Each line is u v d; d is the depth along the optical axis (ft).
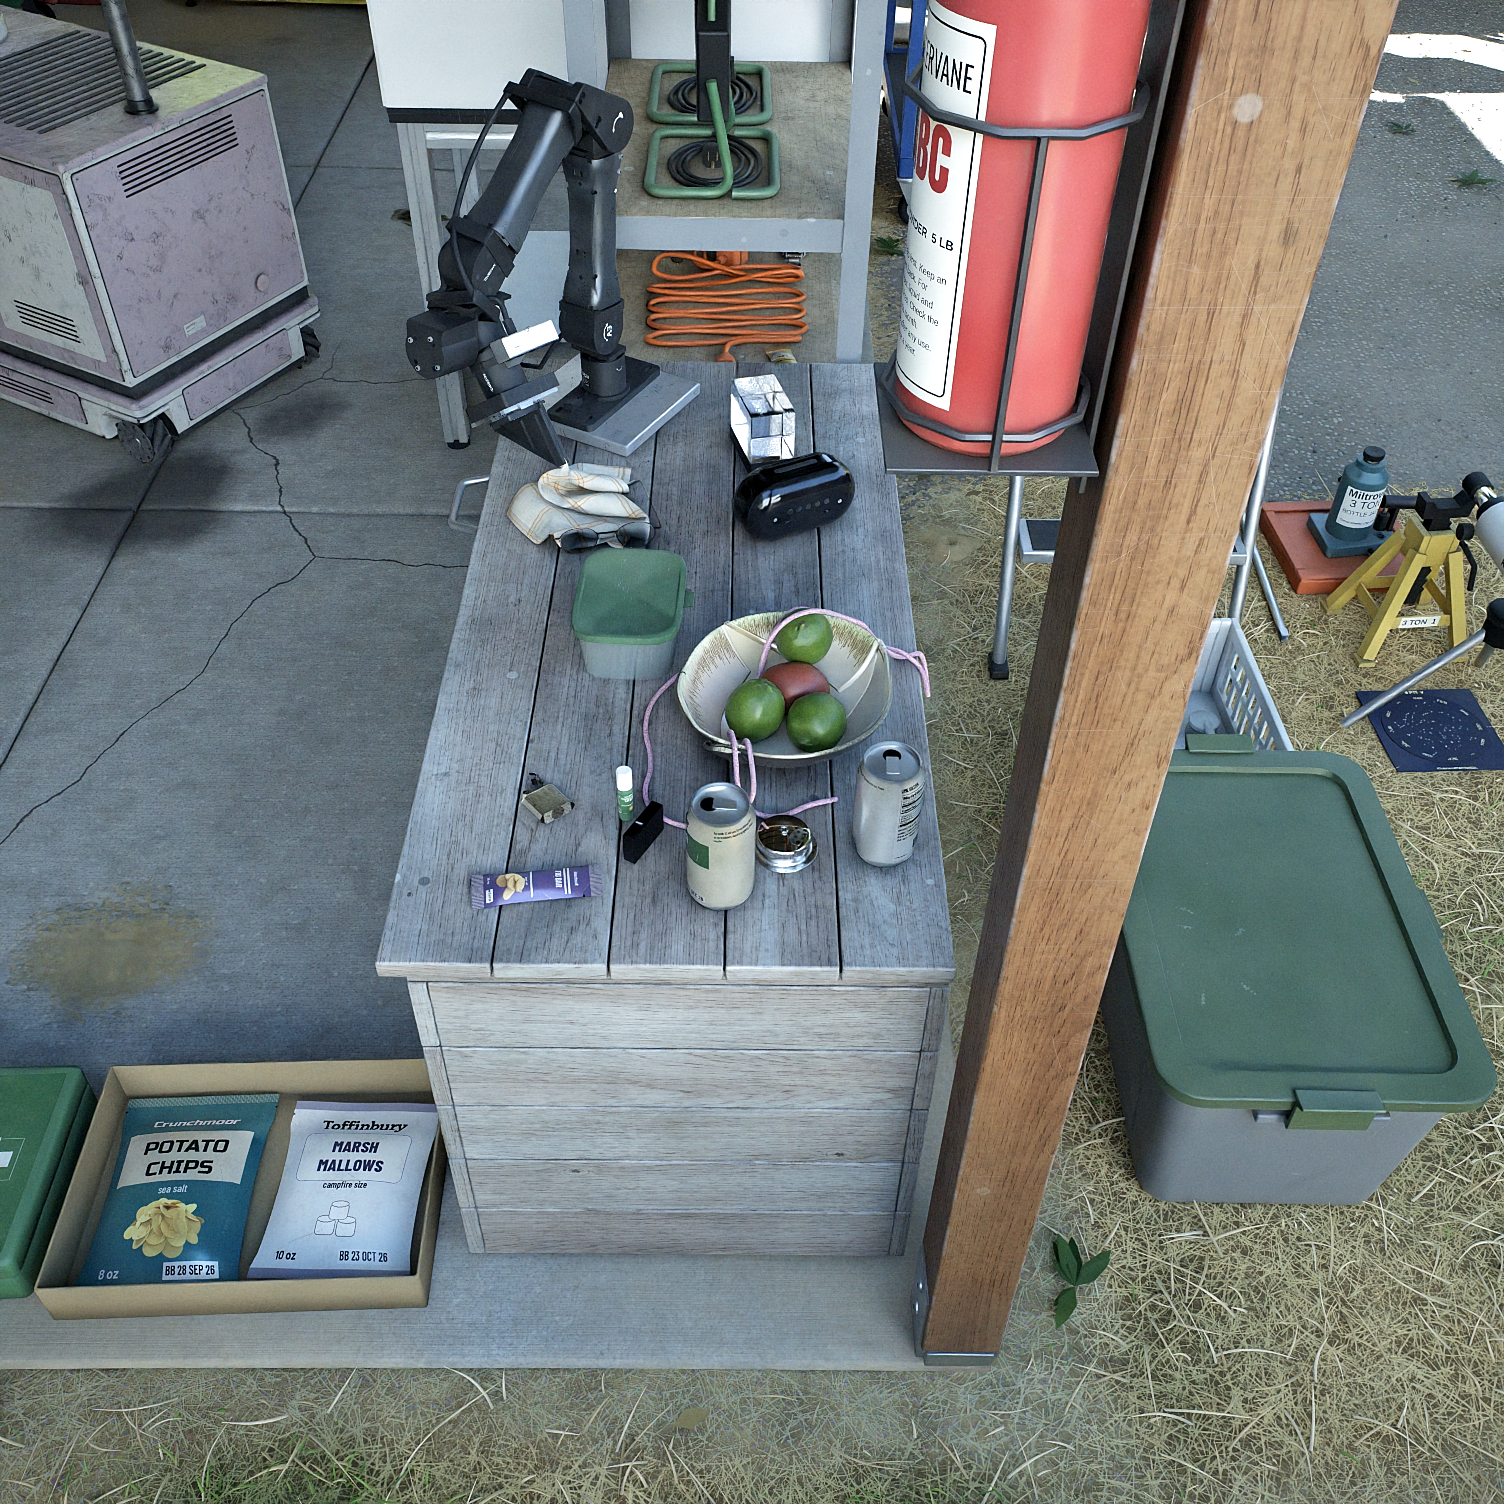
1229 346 2.693
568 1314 5.736
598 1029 4.781
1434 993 5.695
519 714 5.302
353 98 14.681
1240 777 6.572
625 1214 5.595
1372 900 6.064
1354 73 2.369
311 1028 6.678
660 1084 4.998
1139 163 2.565
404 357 11.049
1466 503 8.178
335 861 7.407
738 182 7.013
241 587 9.004
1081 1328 5.744
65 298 9.185
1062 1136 6.356
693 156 7.259
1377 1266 5.952
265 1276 5.762
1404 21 16.755
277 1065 6.263
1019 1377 5.603
